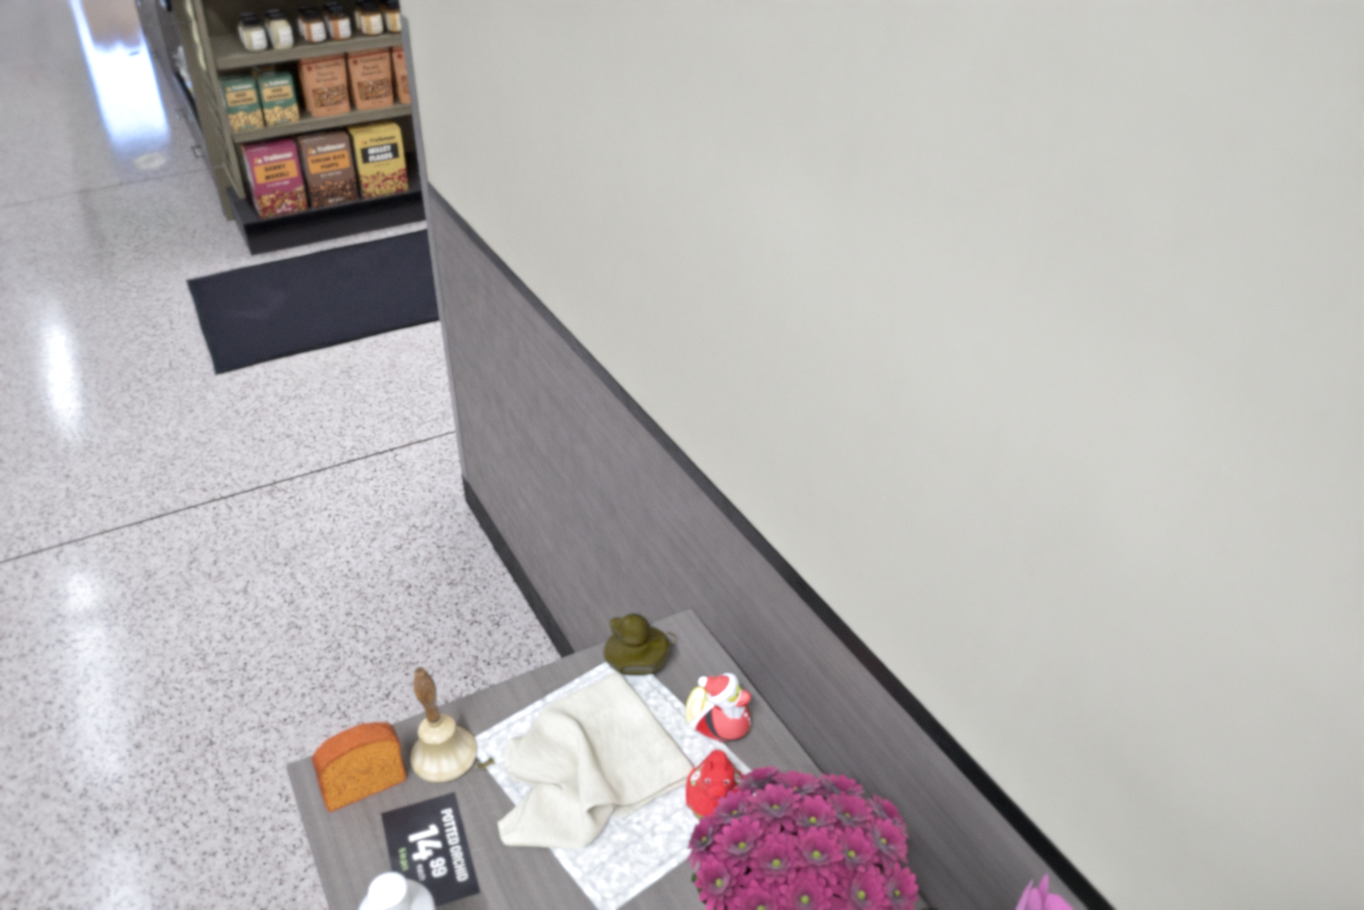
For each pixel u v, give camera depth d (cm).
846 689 119.5
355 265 400.8
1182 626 72.6
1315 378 58.4
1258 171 57.9
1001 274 78.9
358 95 401.9
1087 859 89.2
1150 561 73.6
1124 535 75.2
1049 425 78.9
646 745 124.3
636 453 157.8
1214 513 67.5
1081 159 69.0
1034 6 68.6
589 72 134.6
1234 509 66.0
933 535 96.4
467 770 122.4
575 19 133.7
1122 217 67.4
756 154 104.8
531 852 113.6
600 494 178.6
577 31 134.2
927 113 81.0
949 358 87.2
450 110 194.3
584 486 185.2
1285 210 57.2
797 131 97.3
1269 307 59.8
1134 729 79.7
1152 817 80.5
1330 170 54.2
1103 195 68.2
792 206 101.7
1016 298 78.2
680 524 150.2
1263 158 57.4
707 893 84.5
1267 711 67.8
